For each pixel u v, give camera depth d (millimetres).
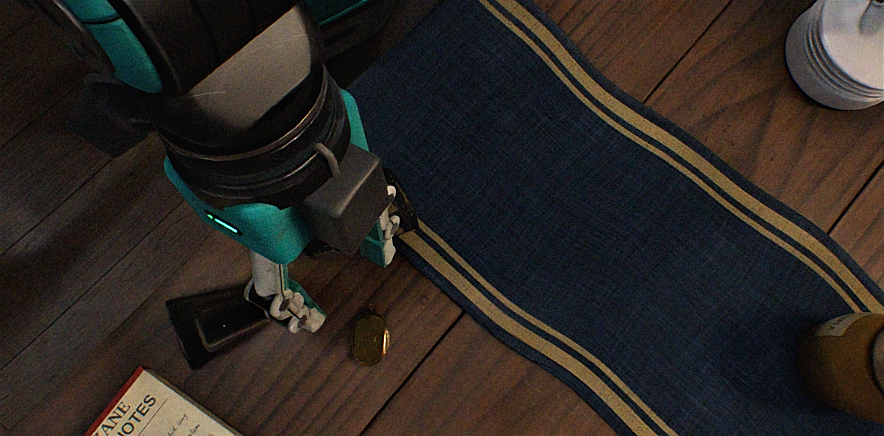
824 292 511
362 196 247
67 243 1175
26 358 1128
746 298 504
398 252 485
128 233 1189
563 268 494
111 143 267
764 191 526
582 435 470
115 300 1162
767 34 558
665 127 528
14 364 1124
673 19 552
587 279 494
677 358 488
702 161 525
